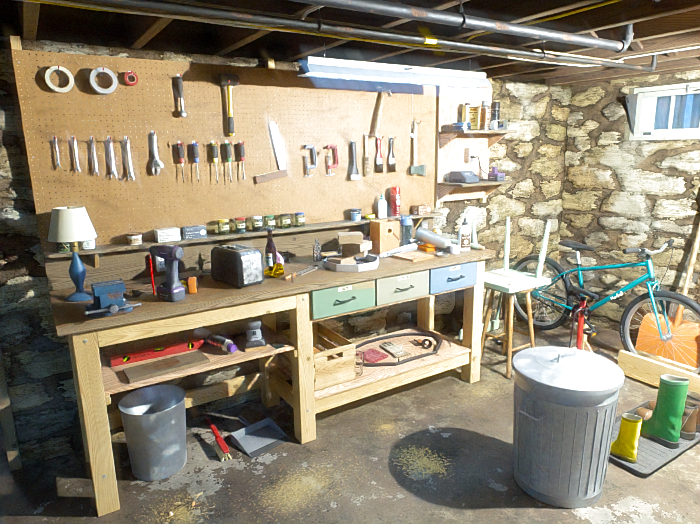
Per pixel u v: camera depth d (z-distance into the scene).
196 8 1.583
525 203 4.306
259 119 2.840
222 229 2.753
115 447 2.711
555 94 4.256
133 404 2.548
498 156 4.003
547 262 3.890
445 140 3.532
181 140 2.633
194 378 2.989
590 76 3.985
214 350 2.558
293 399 2.730
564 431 2.118
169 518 2.181
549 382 2.103
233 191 2.832
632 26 2.314
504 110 3.963
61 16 2.408
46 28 2.385
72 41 2.449
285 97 2.900
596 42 2.196
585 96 4.237
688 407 2.661
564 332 4.279
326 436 2.785
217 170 2.763
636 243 4.041
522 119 4.114
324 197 3.155
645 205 3.945
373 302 2.784
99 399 2.110
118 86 2.432
